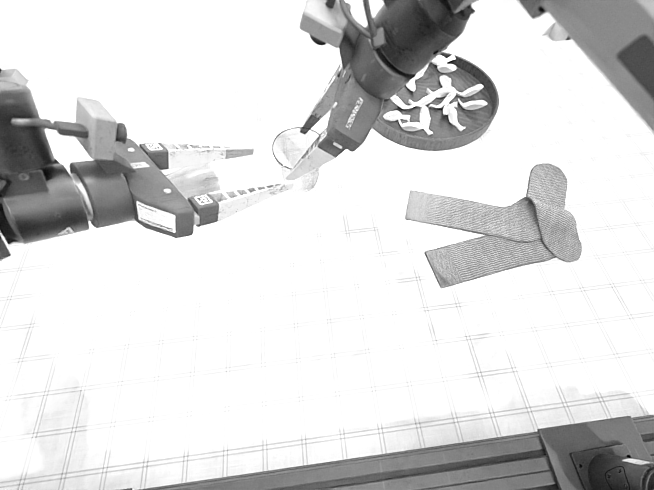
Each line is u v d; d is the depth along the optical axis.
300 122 0.769
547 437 0.421
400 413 0.478
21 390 0.500
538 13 0.172
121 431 0.472
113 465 0.452
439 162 0.704
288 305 0.558
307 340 0.529
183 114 0.788
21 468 0.452
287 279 0.580
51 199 0.233
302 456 0.454
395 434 0.465
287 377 0.503
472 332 0.532
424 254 0.600
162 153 0.339
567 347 0.518
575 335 0.527
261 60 0.886
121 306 0.561
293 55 0.887
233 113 0.787
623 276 0.574
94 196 0.251
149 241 0.622
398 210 0.647
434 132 0.735
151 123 0.775
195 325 0.544
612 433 0.422
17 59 0.809
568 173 0.685
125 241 0.622
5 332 0.543
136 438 0.467
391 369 0.506
